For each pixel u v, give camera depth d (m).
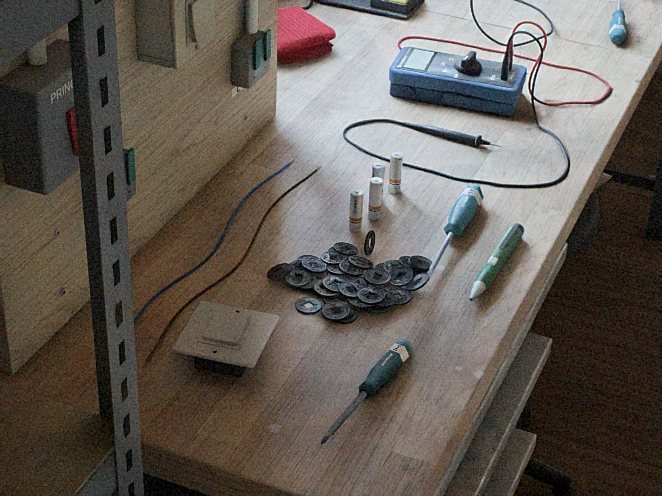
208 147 1.530
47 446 1.077
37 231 1.227
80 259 1.316
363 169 1.592
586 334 2.785
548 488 2.402
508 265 1.434
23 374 1.256
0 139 1.130
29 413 1.110
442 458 1.193
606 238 3.093
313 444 1.190
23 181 1.143
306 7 1.967
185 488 1.225
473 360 1.297
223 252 1.436
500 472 1.685
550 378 2.661
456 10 1.988
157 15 1.282
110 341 1.015
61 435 1.089
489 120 1.705
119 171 0.960
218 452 1.177
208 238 1.458
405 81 1.729
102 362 1.081
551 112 1.729
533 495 2.386
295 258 1.432
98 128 0.916
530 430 2.530
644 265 3.005
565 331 2.791
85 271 1.332
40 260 1.246
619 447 2.499
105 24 0.890
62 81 1.117
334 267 1.414
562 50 1.885
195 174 1.516
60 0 0.836
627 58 1.871
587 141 1.668
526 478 2.421
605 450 2.491
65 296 1.307
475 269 1.426
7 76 1.110
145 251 1.433
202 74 1.467
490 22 1.956
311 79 1.784
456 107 1.732
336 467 1.166
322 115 1.701
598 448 2.495
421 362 1.291
